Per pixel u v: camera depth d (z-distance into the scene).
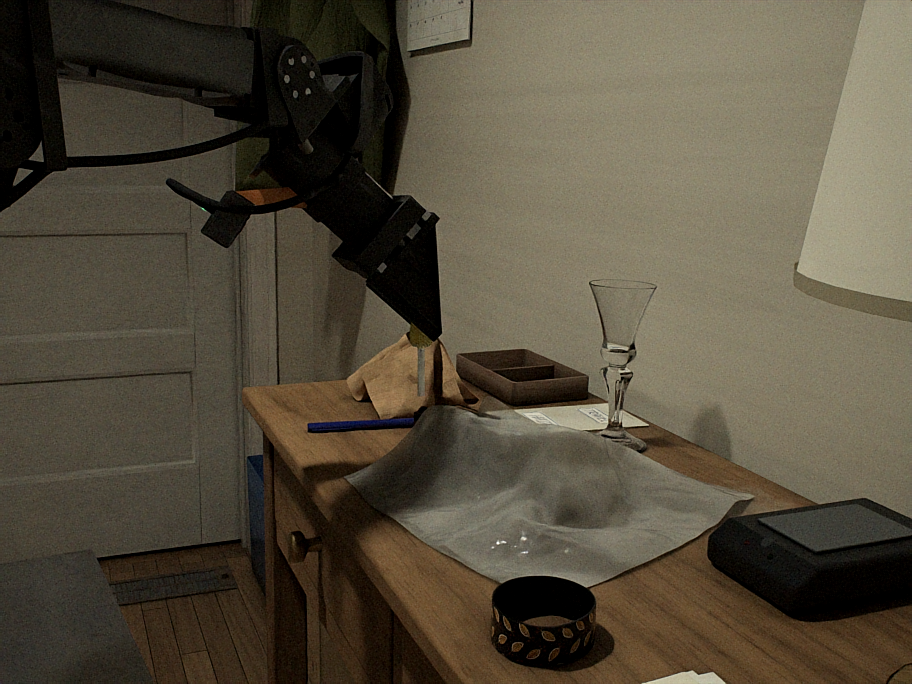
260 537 2.385
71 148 2.363
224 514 2.674
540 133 1.327
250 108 0.768
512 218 1.422
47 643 0.694
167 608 2.332
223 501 2.665
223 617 2.295
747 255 0.947
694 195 1.019
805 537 0.670
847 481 0.844
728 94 0.959
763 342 0.933
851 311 0.828
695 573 0.696
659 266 1.085
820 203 0.464
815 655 0.589
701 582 0.682
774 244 0.911
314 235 2.488
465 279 1.597
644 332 1.121
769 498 0.846
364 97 0.820
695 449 0.975
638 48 1.098
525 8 1.346
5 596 0.762
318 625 1.570
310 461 0.915
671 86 1.045
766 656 0.586
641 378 1.132
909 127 0.399
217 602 2.367
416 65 1.746
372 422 1.017
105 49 0.630
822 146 0.848
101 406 2.507
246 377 2.531
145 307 2.500
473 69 1.519
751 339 0.949
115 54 0.636
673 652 0.588
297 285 2.519
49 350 2.425
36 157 2.338
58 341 2.428
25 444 2.457
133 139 2.411
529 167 1.363
